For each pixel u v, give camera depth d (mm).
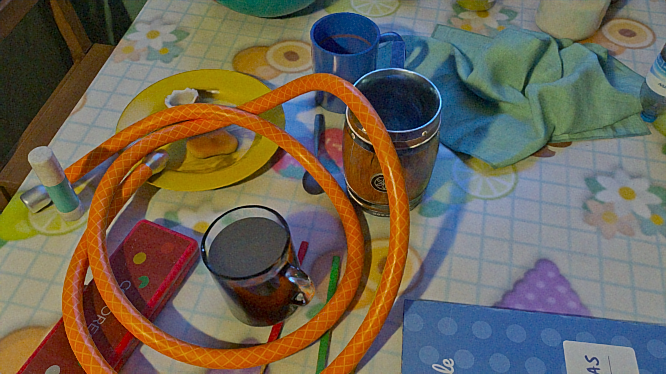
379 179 598
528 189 683
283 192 680
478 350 556
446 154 716
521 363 548
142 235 615
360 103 548
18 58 1442
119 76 800
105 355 537
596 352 555
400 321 584
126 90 783
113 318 559
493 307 593
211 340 571
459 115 752
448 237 643
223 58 822
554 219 658
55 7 1223
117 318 546
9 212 663
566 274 616
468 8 884
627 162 708
